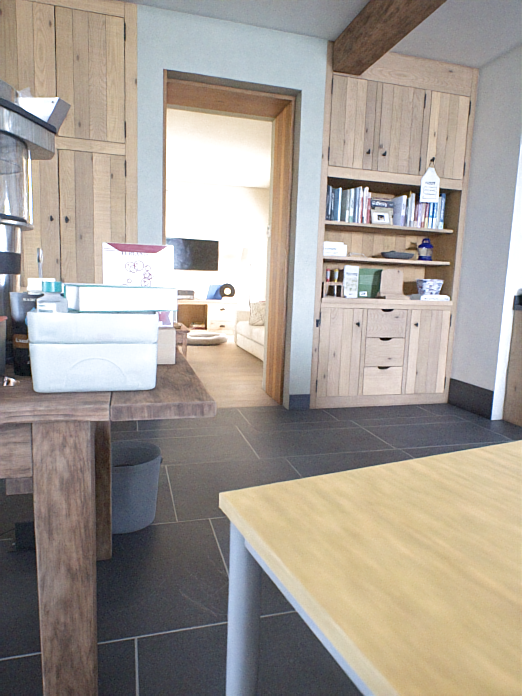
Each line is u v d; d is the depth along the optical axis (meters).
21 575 1.529
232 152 6.308
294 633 1.318
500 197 3.456
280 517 0.495
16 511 1.938
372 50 3.032
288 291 3.619
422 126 3.601
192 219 8.382
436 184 3.676
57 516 0.756
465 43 3.295
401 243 4.143
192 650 1.245
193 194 8.325
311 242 3.493
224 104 3.583
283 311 3.654
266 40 3.202
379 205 3.734
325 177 3.451
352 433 3.111
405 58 3.485
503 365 3.509
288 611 1.407
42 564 0.761
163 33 3.025
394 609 0.360
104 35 2.938
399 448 2.854
